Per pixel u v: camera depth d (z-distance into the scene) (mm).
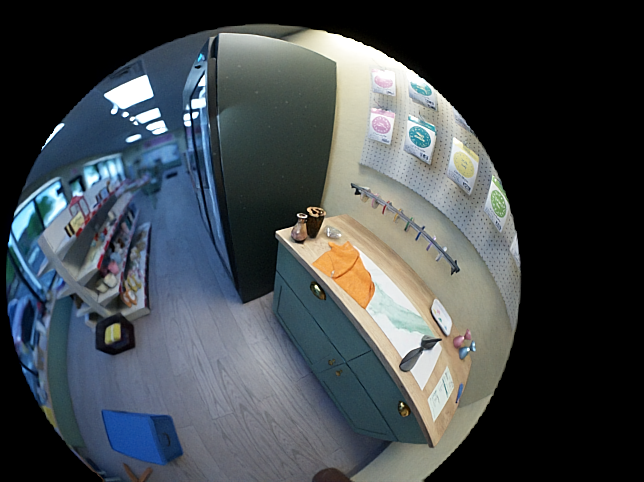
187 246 2072
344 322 551
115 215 1294
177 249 2039
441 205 321
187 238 2193
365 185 680
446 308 430
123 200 1444
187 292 1590
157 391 933
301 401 961
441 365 280
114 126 1141
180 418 817
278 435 785
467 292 290
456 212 257
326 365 802
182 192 3617
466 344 271
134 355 1102
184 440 688
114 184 1150
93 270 750
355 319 460
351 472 411
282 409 927
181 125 4945
